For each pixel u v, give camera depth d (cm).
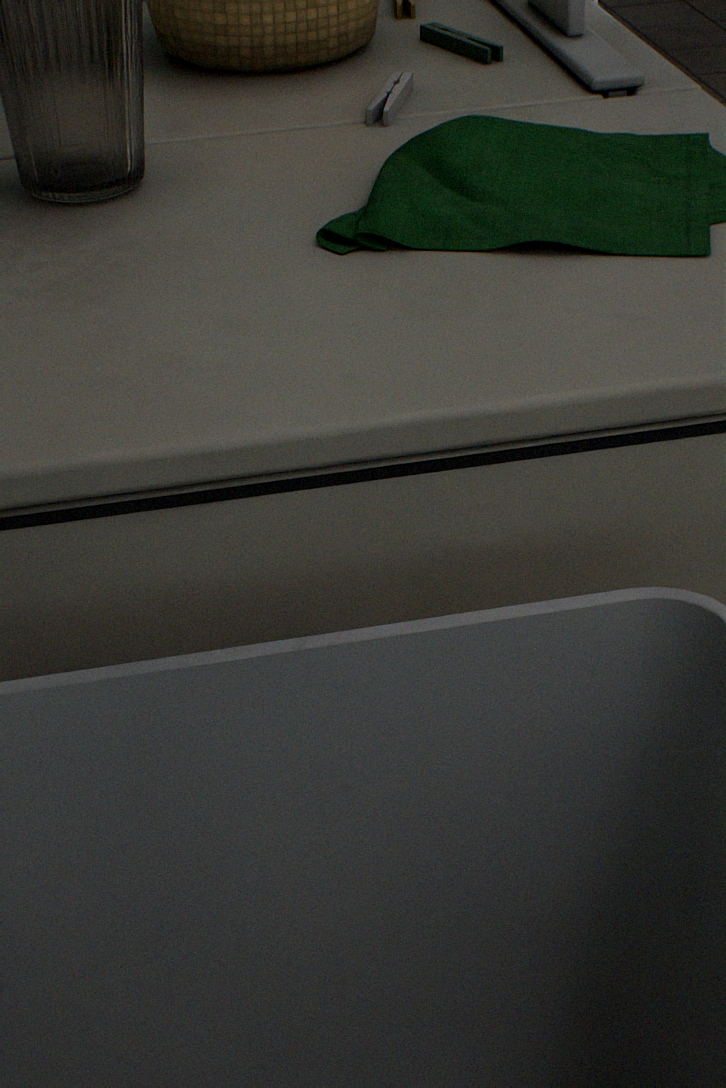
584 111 105.6
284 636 77.4
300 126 105.1
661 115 104.5
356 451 73.5
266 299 83.8
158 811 72.0
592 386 75.0
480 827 75.9
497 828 76.1
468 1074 82.3
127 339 80.5
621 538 78.6
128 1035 77.0
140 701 69.5
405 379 76.1
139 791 71.4
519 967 79.9
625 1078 83.9
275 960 76.8
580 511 77.4
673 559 79.8
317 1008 78.5
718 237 88.4
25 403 75.4
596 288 83.6
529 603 72.1
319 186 96.4
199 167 99.5
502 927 78.7
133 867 73.0
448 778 74.3
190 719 70.4
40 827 71.2
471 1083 82.6
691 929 77.3
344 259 87.6
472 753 74.0
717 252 86.8
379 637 70.5
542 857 77.3
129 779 71.1
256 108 108.1
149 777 71.2
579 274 85.1
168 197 95.7
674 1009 80.1
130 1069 77.9
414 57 116.0
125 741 70.2
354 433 73.1
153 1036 77.3
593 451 76.0
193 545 74.2
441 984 79.4
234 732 71.1
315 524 74.9
